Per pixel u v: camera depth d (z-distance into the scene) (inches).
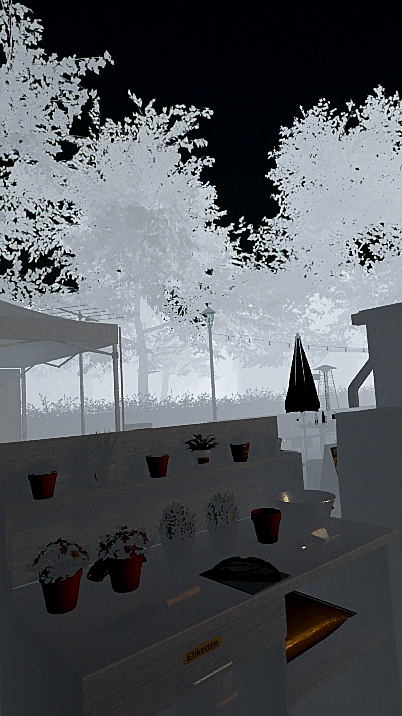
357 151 950.06
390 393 113.87
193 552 65.95
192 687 43.16
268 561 60.73
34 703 45.53
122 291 844.03
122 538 53.30
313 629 66.64
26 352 279.06
